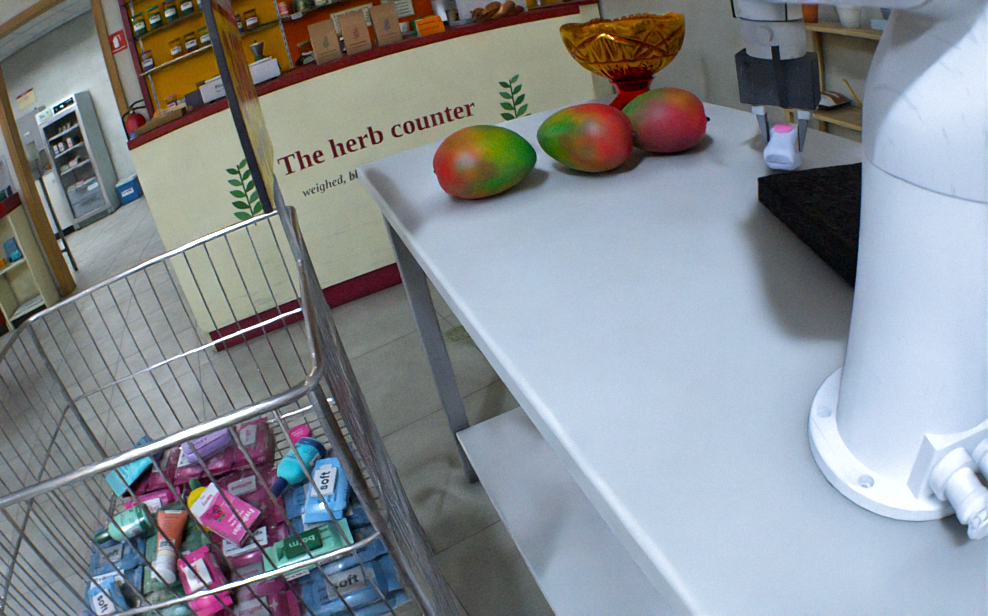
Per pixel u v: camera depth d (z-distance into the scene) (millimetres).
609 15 3664
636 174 678
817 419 274
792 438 282
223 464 777
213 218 1979
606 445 316
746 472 272
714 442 297
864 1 142
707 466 283
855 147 639
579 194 655
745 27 532
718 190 590
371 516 459
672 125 672
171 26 3164
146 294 3059
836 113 2016
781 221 493
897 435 213
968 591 163
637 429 321
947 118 144
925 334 185
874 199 195
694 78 3132
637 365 370
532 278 503
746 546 234
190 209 1933
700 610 214
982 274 157
